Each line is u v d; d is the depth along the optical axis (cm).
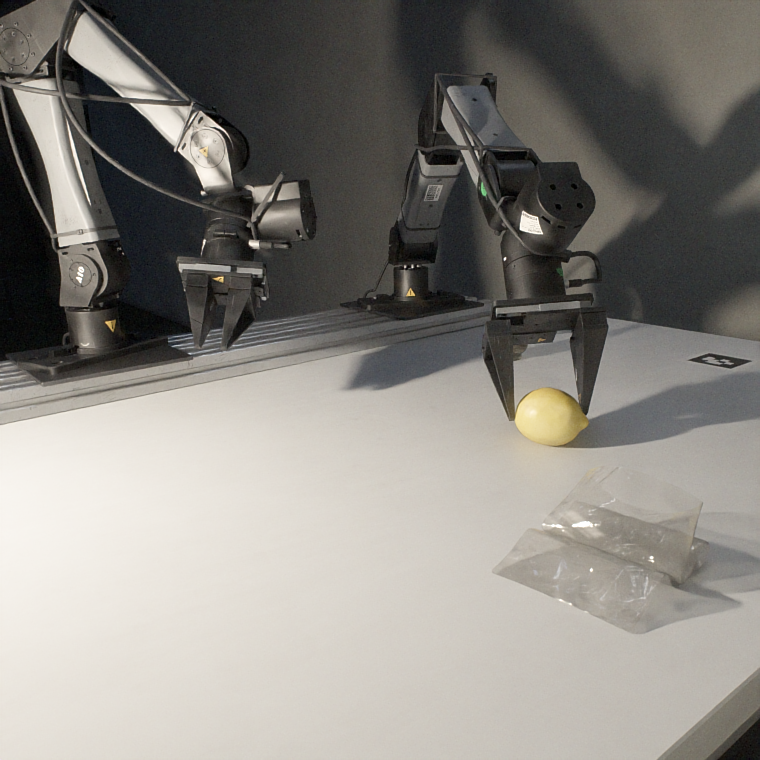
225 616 46.5
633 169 207.3
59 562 53.7
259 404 89.3
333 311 127.8
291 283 376.3
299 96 336.9
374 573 51.0
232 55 379.8
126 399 92.7
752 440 74.2
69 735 37.2
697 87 188.8
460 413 84.3
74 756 35.8
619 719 37.3
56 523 59.7
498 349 71.6
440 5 255.2
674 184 198.4
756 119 178.9
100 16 79.6
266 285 85.5
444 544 54.7
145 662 42.4
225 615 46.6
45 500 64.1
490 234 256.3
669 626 44.6
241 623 45.7
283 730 37.0
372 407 87.2
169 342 107.2
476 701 38.6
